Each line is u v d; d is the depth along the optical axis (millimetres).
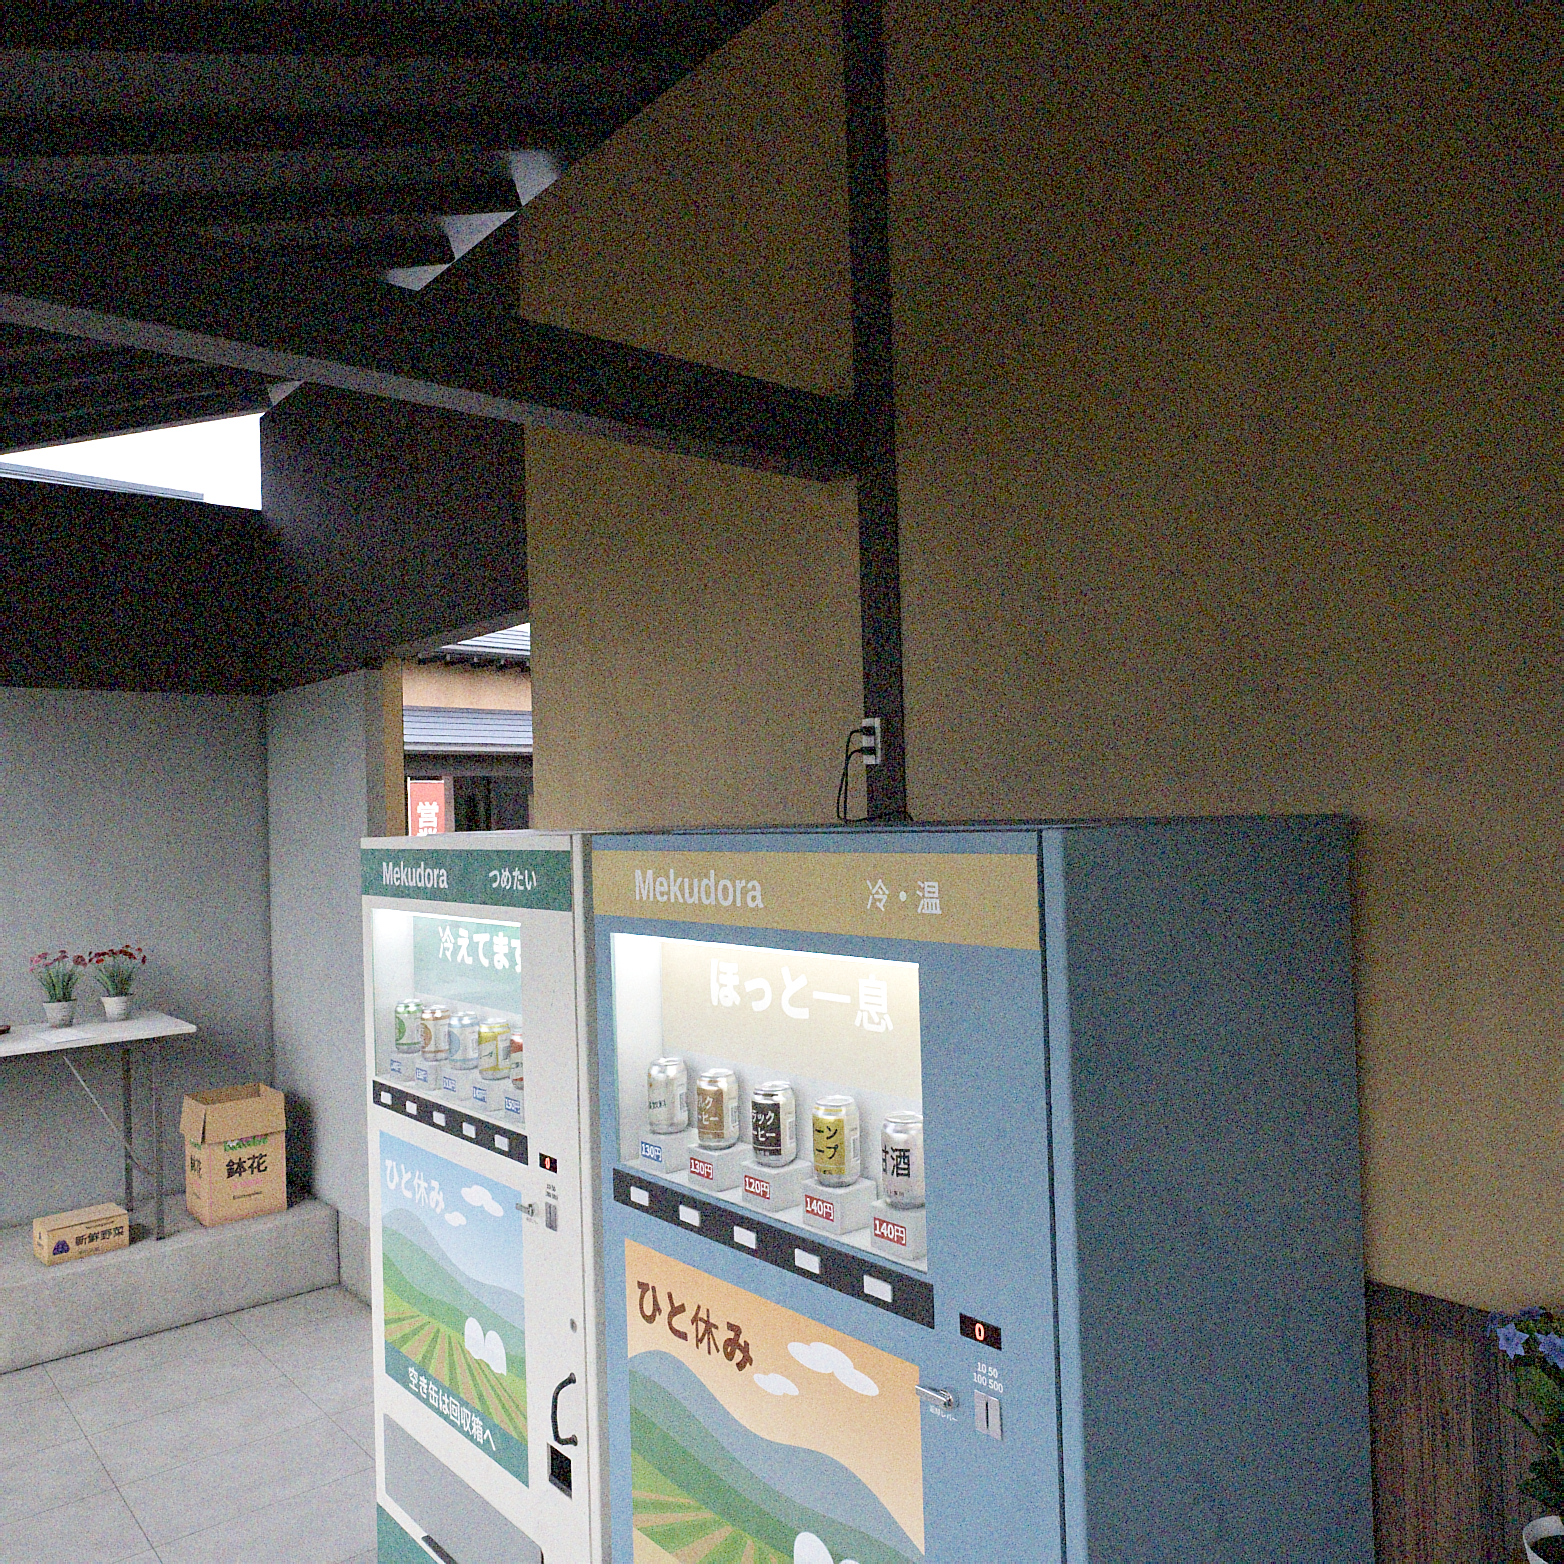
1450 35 1765
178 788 5427
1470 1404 1767
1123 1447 1442
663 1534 2026
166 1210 5124
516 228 3836
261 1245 4871
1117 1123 1455
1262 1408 1639
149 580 5378
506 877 2403
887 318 2614
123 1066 5126
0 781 5001
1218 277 2042
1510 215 1709
